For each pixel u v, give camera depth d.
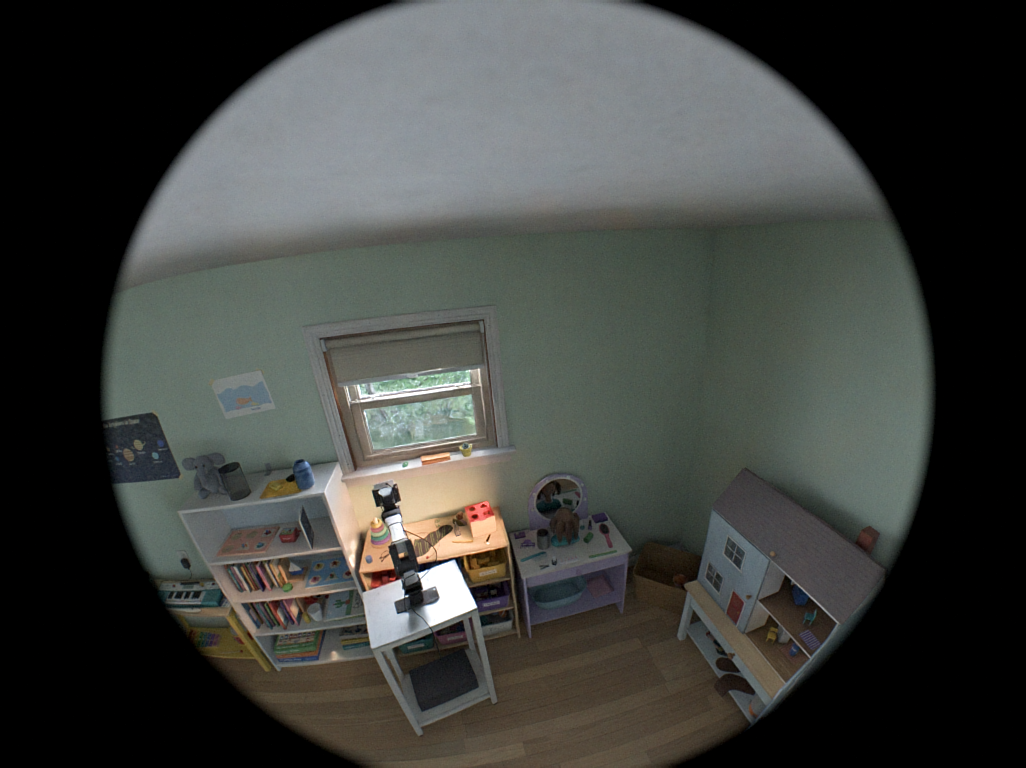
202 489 1.596
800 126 0.302
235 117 0.212
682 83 0.239
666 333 2.109
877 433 1.231
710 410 2.248
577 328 1.978
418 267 1.701
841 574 1.149
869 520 1.274
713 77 0.224
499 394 1.991
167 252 0.746
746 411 1.947
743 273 1.812
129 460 1.651
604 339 2.035
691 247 1.964
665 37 0.174
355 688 1.903
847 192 0.636
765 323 1.730
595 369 2.086
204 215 0.492
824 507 1.506
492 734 1.655
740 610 1.610
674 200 0.869
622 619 2.276
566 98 0.270
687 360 2.204
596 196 0.775
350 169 0.410
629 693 1.809
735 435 2.056
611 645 2.107
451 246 1.702
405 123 0.294
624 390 2.175
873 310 1.185
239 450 1.789
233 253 1.080
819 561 1.245
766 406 1.801
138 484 1.704
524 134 0.353
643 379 2.179
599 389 2.135
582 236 1.818
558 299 1.901
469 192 0.637
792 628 1.329
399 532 1.400
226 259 1.224
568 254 1.834
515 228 1.419
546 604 2.219
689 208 1.036
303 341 1.693
